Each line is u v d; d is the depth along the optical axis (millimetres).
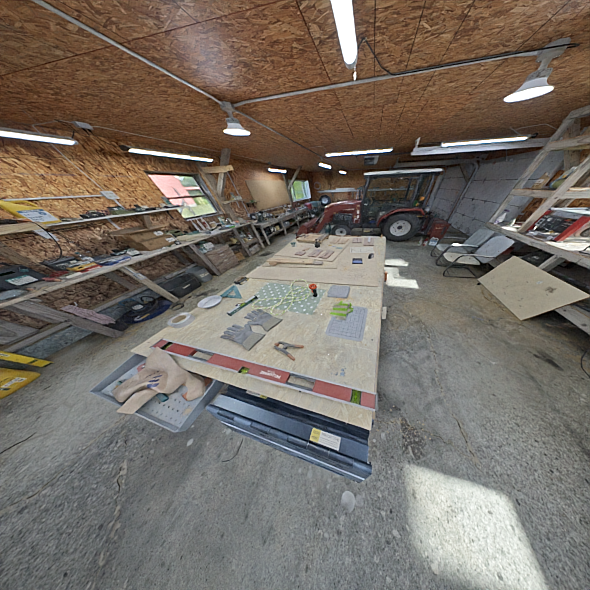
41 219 1512
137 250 2195
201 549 748
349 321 920
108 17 618
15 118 1382
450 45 813
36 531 803
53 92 1054
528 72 1050
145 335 1873
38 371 1536
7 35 671
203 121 1602
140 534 786
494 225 2564
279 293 1186
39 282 1494
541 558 703
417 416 1141
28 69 855
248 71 937
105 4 575
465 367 1424
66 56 785
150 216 2414
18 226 1340
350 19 548
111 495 890
